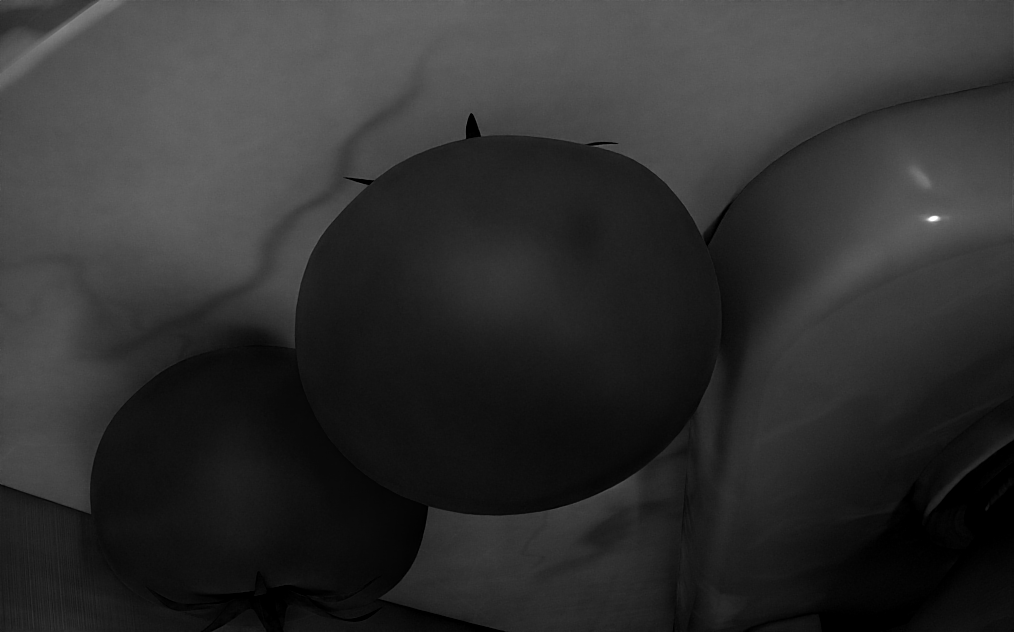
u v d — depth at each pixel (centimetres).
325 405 16.3
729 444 23.0
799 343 18.9
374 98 17.1
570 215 15.2
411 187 15.7
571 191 15.5
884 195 17.7
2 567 24.6
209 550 18.8
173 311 20.7
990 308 19.1
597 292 15.0
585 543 35.5
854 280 17.9
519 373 14.9
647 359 15.5
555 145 16.1
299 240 19.7
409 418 15.4
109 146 16.8
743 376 20.3
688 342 16.0
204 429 19.0
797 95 18.9
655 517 34.8
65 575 26.1
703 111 18.9
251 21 15.3
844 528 27.8
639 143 19.3
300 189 18.5
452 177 15.5
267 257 19.9
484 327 14.8
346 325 15.6
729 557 28.3
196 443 18.9
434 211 15.3
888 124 18.2
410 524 20.4
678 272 15.8
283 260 20.1
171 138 16.9
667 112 18.7
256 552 18.9
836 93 19.1
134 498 19.1
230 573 19.0
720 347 20.5
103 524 19.7
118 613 27.1
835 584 32.3
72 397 22.5
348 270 15.7
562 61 17.2
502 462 15.7
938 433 23.4
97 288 19.7
